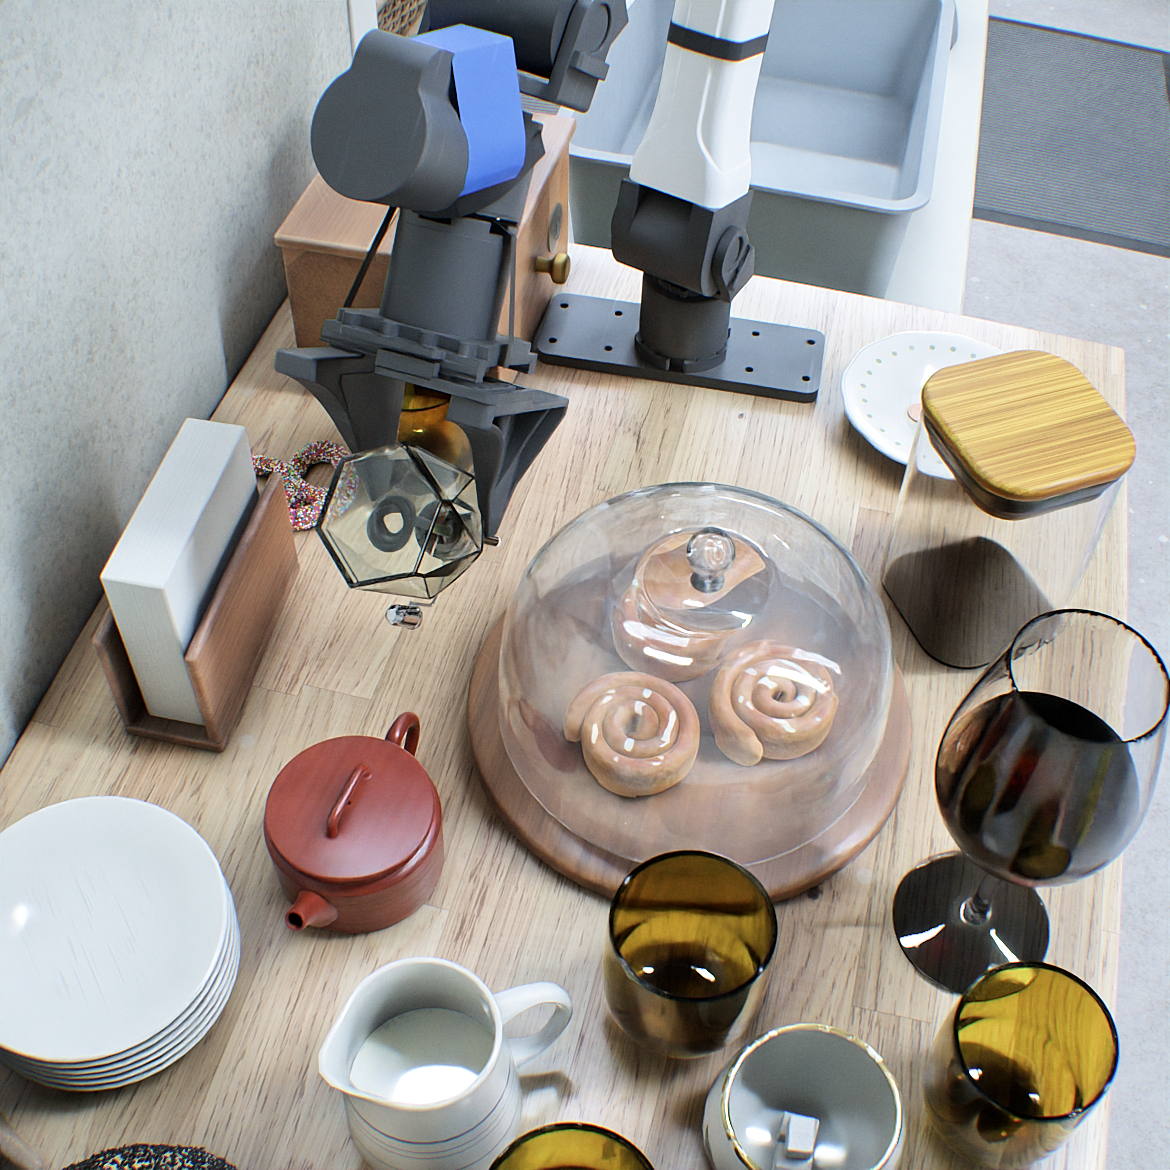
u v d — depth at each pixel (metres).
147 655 0.754
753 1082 0.664
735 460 0.953
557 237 1.024
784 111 1.440
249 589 0.796
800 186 1.130
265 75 0.939
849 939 0.730
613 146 1.346
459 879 0.748
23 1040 0.624
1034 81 3.058
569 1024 0.698
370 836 0.700
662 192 0.903
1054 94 3.025
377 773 0.724
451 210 0.634
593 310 1.035
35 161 0.696
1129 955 1.710
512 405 0.645
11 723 0.792
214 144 0.890
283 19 0.945
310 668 0.835
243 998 0.701
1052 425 0.754
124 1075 0.641
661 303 0.959
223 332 0.970
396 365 0.637
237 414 0.973
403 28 1.857
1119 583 0.892
